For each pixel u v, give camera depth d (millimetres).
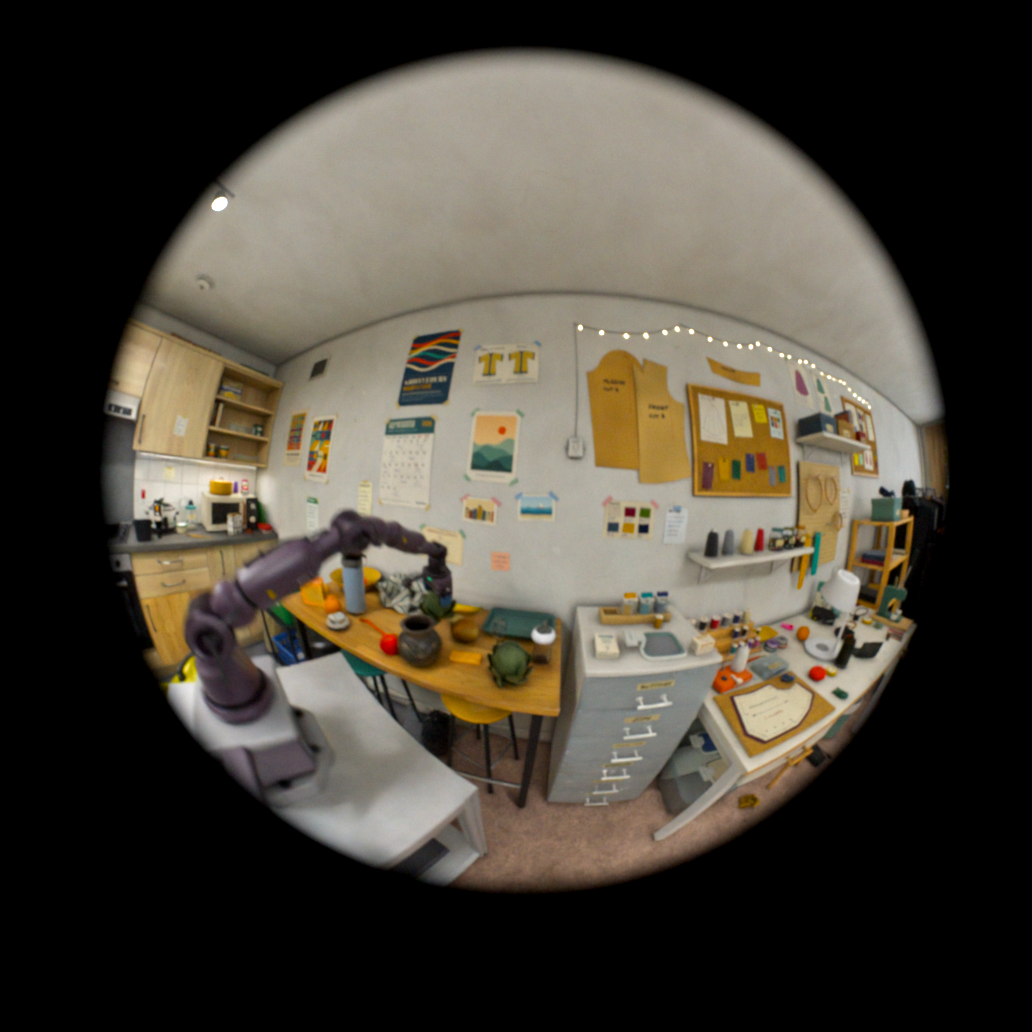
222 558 644
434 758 210
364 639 515
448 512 935
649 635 555
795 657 349
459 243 667
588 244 651
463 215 532
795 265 321
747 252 416
